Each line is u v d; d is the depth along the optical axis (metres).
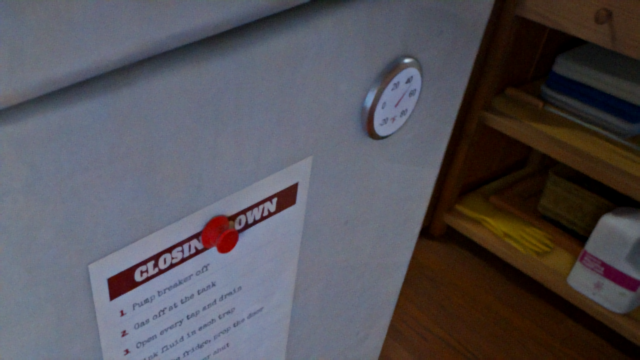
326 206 0.594
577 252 1.989
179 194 0.468
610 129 1.799
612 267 1.777
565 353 1.863
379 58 0.517
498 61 1.809
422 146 0.637
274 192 0.534
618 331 1.817
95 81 0.382
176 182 0.459
